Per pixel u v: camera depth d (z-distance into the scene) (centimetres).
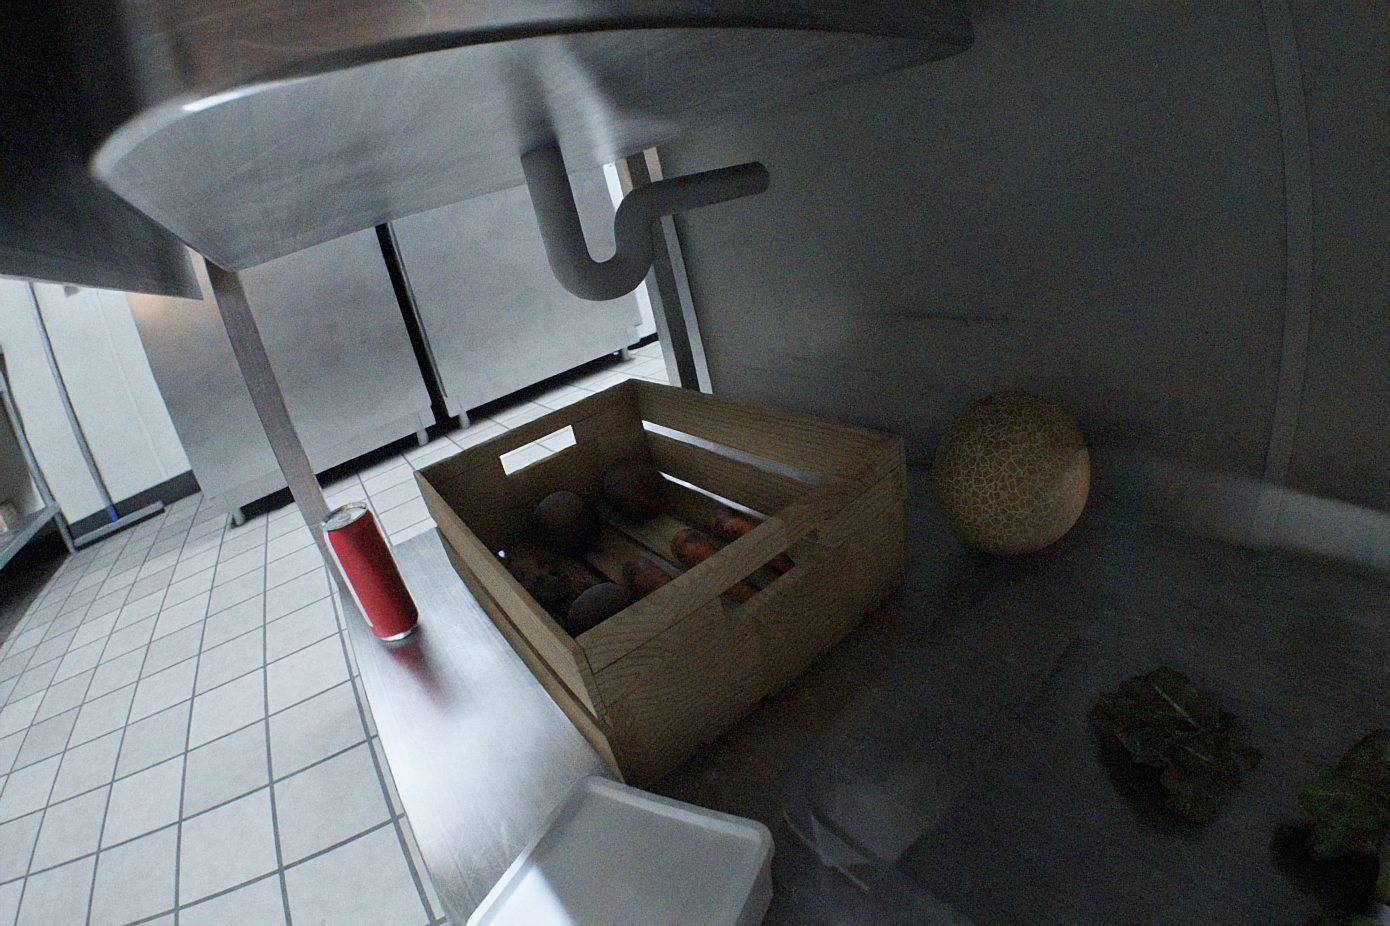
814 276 72.5
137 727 77.1
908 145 53.6
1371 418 22.0
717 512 60.4
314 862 51.2
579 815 27.9
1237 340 31.8
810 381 80.3
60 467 181.0
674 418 70.5
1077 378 46.9
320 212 41.9
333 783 63.1
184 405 143.3
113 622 117.1
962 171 49.7
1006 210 47.4
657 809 27.0
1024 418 40.3
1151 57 29.8
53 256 18.1
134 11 11.2
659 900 22.0
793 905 24.7
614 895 22.8
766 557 36.9
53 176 19.3
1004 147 44.9
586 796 29.1
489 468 68.0
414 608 59.9
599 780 29.2
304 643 95.7
